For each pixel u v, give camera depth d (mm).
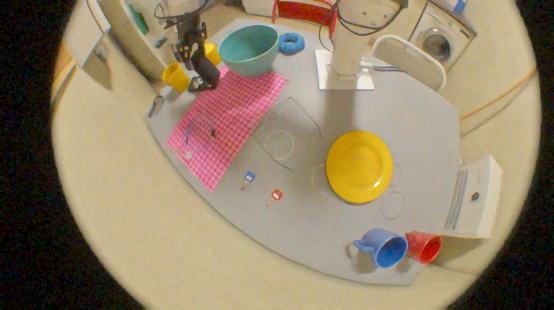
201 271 92
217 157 364
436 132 362
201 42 354
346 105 420
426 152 338
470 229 145
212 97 453
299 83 461
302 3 722
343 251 247
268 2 1692
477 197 200
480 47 504
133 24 665
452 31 761
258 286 118
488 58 412
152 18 1664
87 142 63
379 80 459
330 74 457
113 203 62
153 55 1089
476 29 517
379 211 285
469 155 526
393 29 1231
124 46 902
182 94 470
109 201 57
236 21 675
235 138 388
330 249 253
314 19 785
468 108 667
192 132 398
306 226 285
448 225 278
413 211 268
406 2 153
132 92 508
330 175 323
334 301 113
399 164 334
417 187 297
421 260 144
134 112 372
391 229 257
